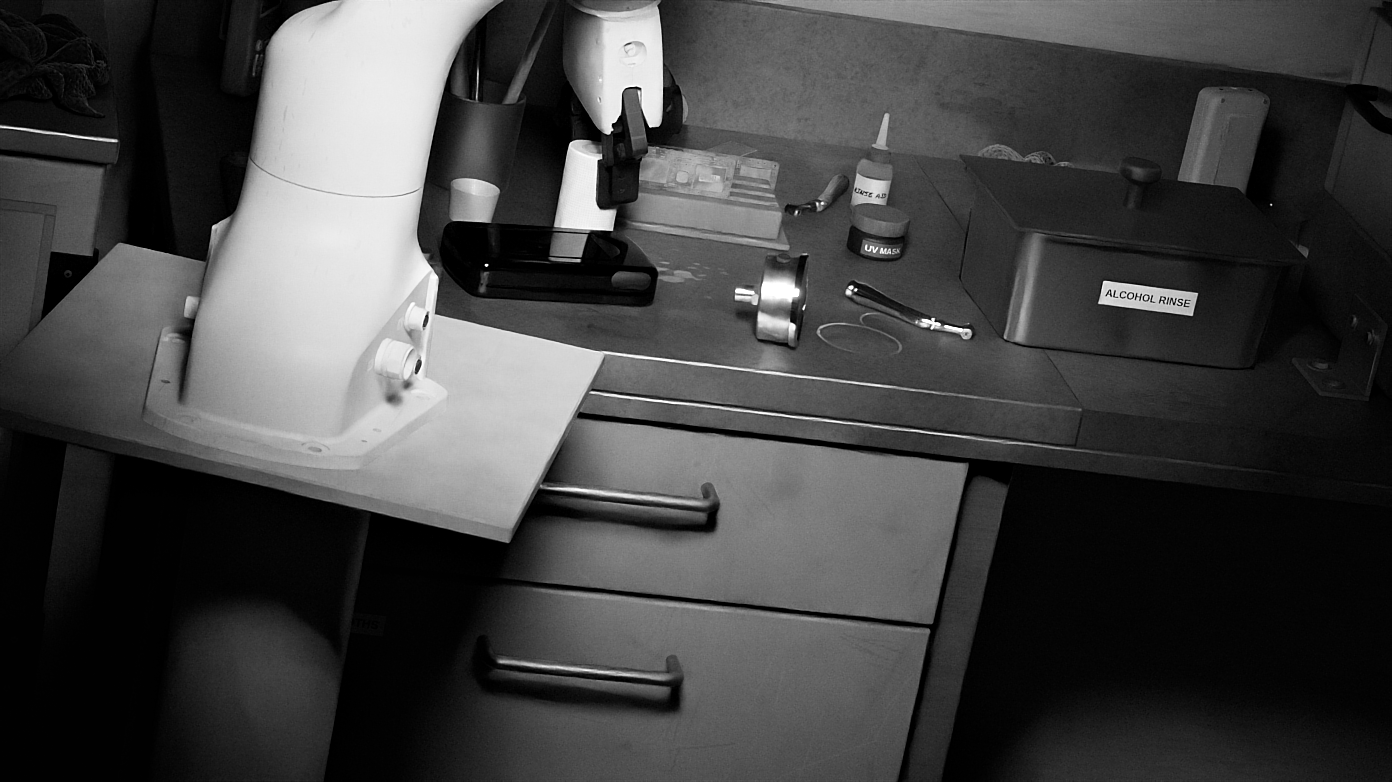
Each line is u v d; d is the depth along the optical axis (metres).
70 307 2.621
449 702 2.941
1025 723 3.724
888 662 2.986
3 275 2.924
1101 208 3.064
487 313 2.881
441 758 2.956
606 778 2.984
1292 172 3.528
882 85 3.438
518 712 2.953
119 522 3.407
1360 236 3.120
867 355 2.950
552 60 3.384
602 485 2.898
